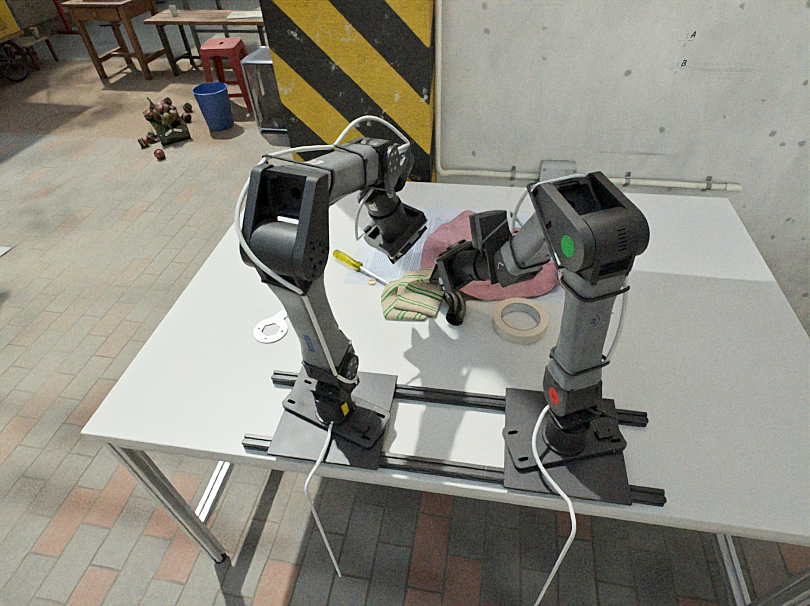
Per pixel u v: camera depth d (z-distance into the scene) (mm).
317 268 567
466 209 1333
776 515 714
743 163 1446
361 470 789
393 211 813
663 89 1347
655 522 761
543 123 1472
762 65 1265
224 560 1358
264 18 1276
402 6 1197
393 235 849
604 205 603
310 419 822
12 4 5002
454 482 769
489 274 839
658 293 1064
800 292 1719
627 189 1570
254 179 545
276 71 1368
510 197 1370
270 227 550
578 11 1256
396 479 783
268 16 1270
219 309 1079
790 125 1352
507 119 1483
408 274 1112
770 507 722
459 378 917
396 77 1319
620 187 1569
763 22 1202
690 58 1284
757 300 1037
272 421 863
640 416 824
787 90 1294
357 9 1220
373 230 884
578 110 1427
